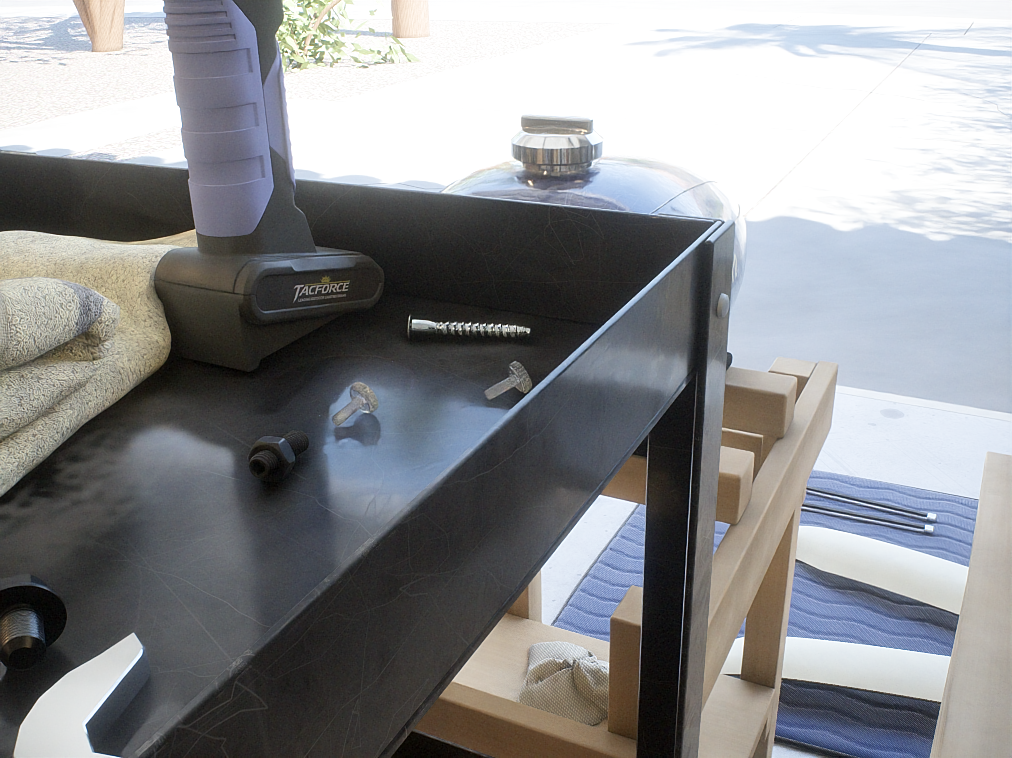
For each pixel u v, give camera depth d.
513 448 0.248
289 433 0.329
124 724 0.223
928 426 2.033
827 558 1.553
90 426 0.358
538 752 0.667
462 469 0.225
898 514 1.720
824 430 0.940
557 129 0.730
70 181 0.542
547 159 0.715
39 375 0.320
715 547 1.652
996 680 0.714
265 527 0.295
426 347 0.415
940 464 1.893
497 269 0.444
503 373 0.390
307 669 0.182
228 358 0.396
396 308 0.457
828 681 1.294
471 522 0.234
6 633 0.229
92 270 0.411
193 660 0.242
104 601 0.264
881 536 1.663
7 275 0.423
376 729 0.209
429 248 0.455
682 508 0.452
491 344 0.416
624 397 0.319
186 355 0.407
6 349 0.296
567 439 0.280
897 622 1.460
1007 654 0.739
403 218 0.455
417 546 0.212
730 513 0.704
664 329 0.346
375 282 0.453
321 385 0.384
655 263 0.409
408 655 0.216
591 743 0.646
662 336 0.345
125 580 0.273
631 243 0.411
